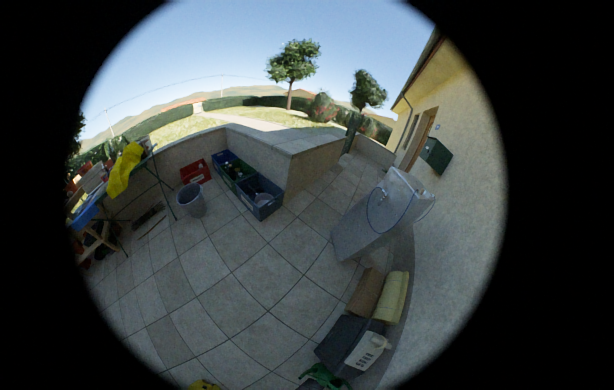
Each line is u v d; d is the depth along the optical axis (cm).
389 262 76.9
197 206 83.9
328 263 81.5
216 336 24.5
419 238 54.2
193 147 115.1
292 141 102.1
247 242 87.7
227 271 66.4
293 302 56.8
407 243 69.7
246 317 43.4
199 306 38.2
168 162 92.9
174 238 69.7
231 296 52.9
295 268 77.2
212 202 110.5
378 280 57.2
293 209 120.3
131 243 37.3
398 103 219.6
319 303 56.2
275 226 103.2
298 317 47.8
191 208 78.9
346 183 170.6
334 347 19.2
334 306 53.3
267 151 98.9
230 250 79.4
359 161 258.7
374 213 53.2
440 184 43.7
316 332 37.6
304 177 125.7
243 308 48.2
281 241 93.2
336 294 61.0
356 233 66.9
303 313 50.3
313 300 58.3
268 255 82.6
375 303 42.4
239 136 120.6
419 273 31.5
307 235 100.2
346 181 174.9
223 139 146.9
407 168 178.6
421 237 51.9
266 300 56.1
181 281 46.3
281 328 40.4
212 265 66.3
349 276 71.9
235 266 70.9
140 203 68.8
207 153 138.2
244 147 123.5
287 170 93.0
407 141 188.4
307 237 98.7
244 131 115.4
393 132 378.7
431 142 46.4
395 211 38.3
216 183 132.4
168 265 49.8
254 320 42.8
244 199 105.0
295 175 106.1
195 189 94.7
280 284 66.6
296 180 113.9
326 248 91.9
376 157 295.6
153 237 59.0
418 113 109.4
